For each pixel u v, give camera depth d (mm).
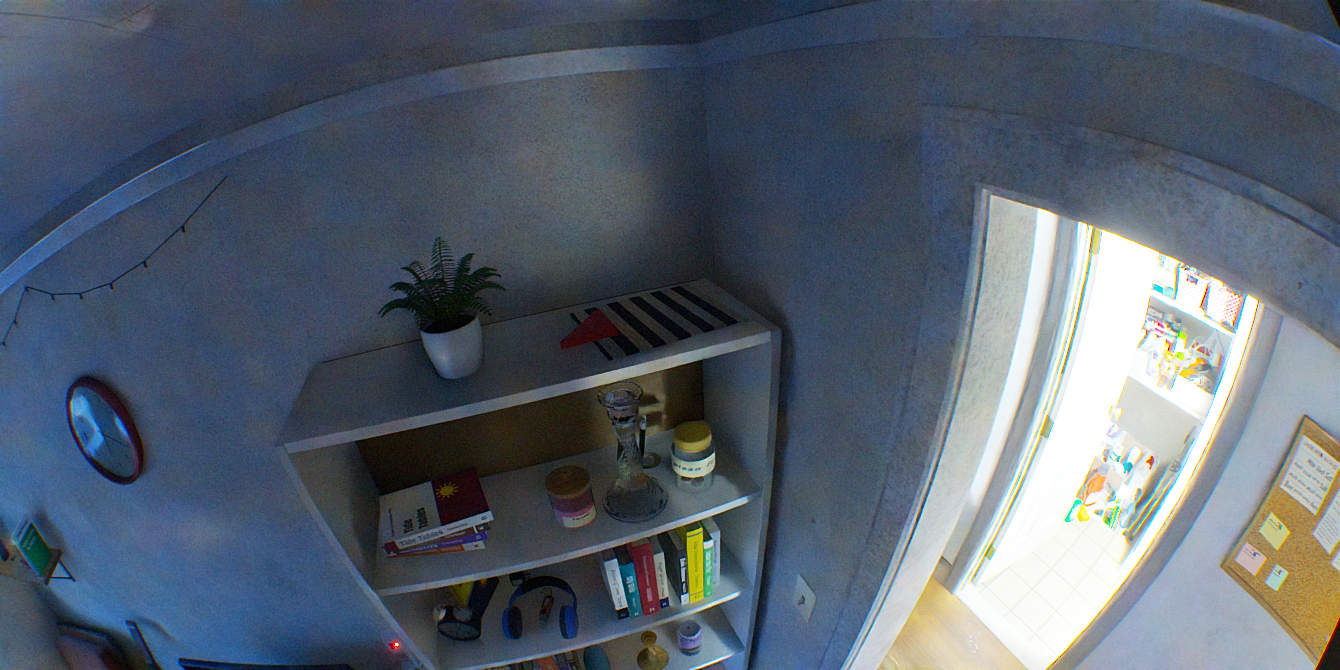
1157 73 163
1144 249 1175
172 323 635
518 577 1036
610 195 878
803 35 535
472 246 826
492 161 784
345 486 721
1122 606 881
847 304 624
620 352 708
